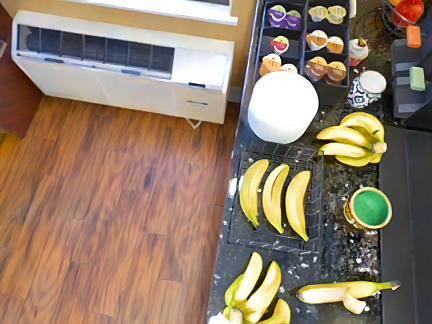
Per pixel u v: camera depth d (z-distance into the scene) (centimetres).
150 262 152.0
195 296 146.7
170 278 149.4
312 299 63.0
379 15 95.6
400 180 74.9
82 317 142.7
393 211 72.1
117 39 146.9
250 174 72.0
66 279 148.5
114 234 156.6
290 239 70.5
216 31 136.2
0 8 143.3
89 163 170.2
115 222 158.8
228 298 62.1
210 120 169.8
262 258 68.9
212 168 170.2
